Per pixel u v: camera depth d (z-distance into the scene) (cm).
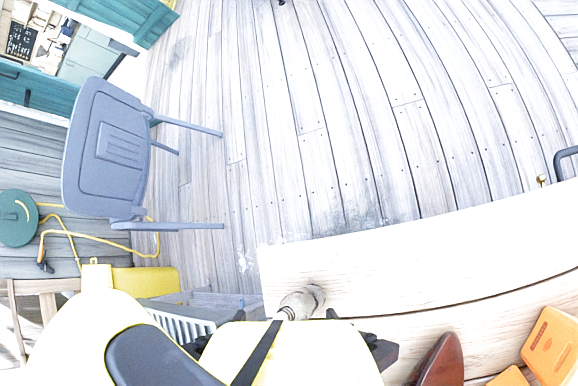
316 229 95.4
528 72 54.5
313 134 100.5
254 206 111.5
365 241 29.2
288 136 106.6
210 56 145.5
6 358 62.8
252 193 112.9
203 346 15.2
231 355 10.6
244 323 15.2
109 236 152.6
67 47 190.5
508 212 20.3
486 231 21.6
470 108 68.8
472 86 68.3
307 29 108.4
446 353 19.1
